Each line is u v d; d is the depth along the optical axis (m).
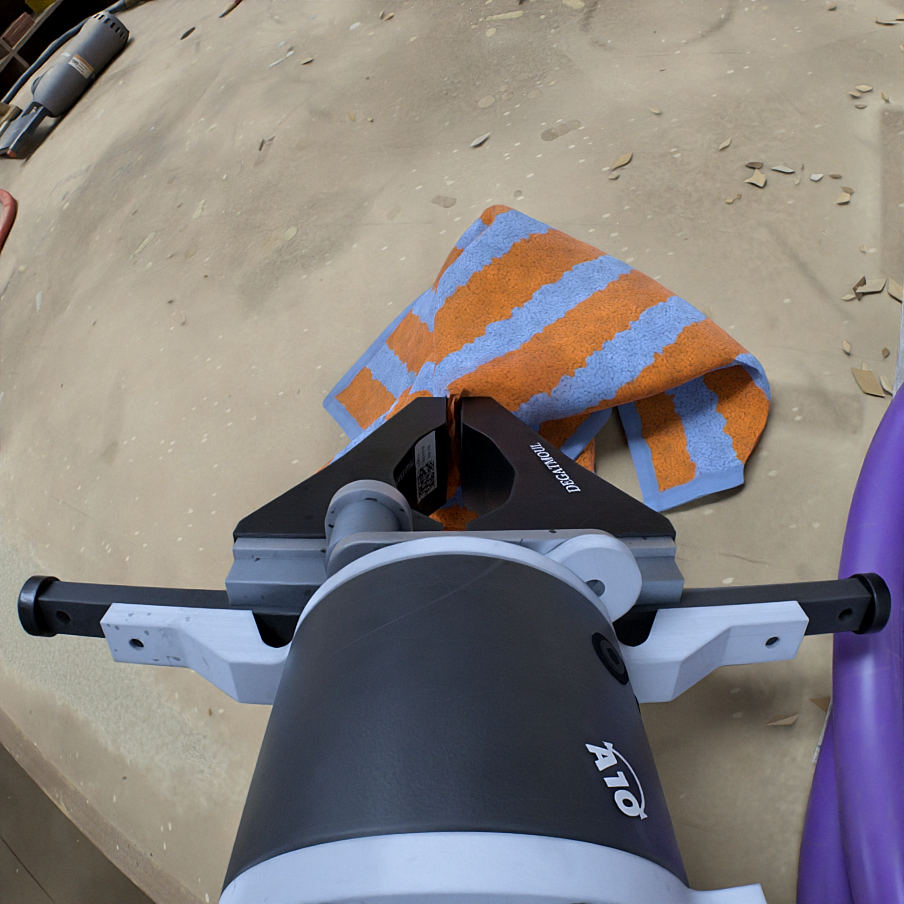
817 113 0.241
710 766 0.170
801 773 0.158
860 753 0.124
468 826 0.052
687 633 0.108
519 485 0.143
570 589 0.093
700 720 0.177
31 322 0.466
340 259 0.322
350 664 0.075
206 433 0.312
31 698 0.297
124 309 0.399
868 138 0.226
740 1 0.288
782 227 0.228
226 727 0.241
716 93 0.268
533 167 0.293
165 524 0.300
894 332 0.195
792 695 0.168
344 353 0.293
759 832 0.156
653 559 0.121
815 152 0.234
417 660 0.072
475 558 0.090
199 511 0.293
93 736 0.268
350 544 0.101
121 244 0.443
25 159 0.702
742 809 0.161
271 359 0.313
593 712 0.070
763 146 0.246
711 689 0.179
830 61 0.249
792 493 0.191
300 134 0.395
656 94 0.282
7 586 0.339
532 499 0.137
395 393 0.257
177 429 0.323
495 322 0.208
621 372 0.193
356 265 0.315
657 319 0.198
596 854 0.051
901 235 0.205
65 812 0.259
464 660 0.071
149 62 0.629
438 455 0.177
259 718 0.237
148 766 0.249
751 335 0.217
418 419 0.178
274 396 0.301
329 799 0.057
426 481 0.174
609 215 0.263
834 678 0.138
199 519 0.291
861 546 0.144
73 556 0.323
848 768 0.125
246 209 0.382
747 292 0.224
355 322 0.298
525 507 0.134
